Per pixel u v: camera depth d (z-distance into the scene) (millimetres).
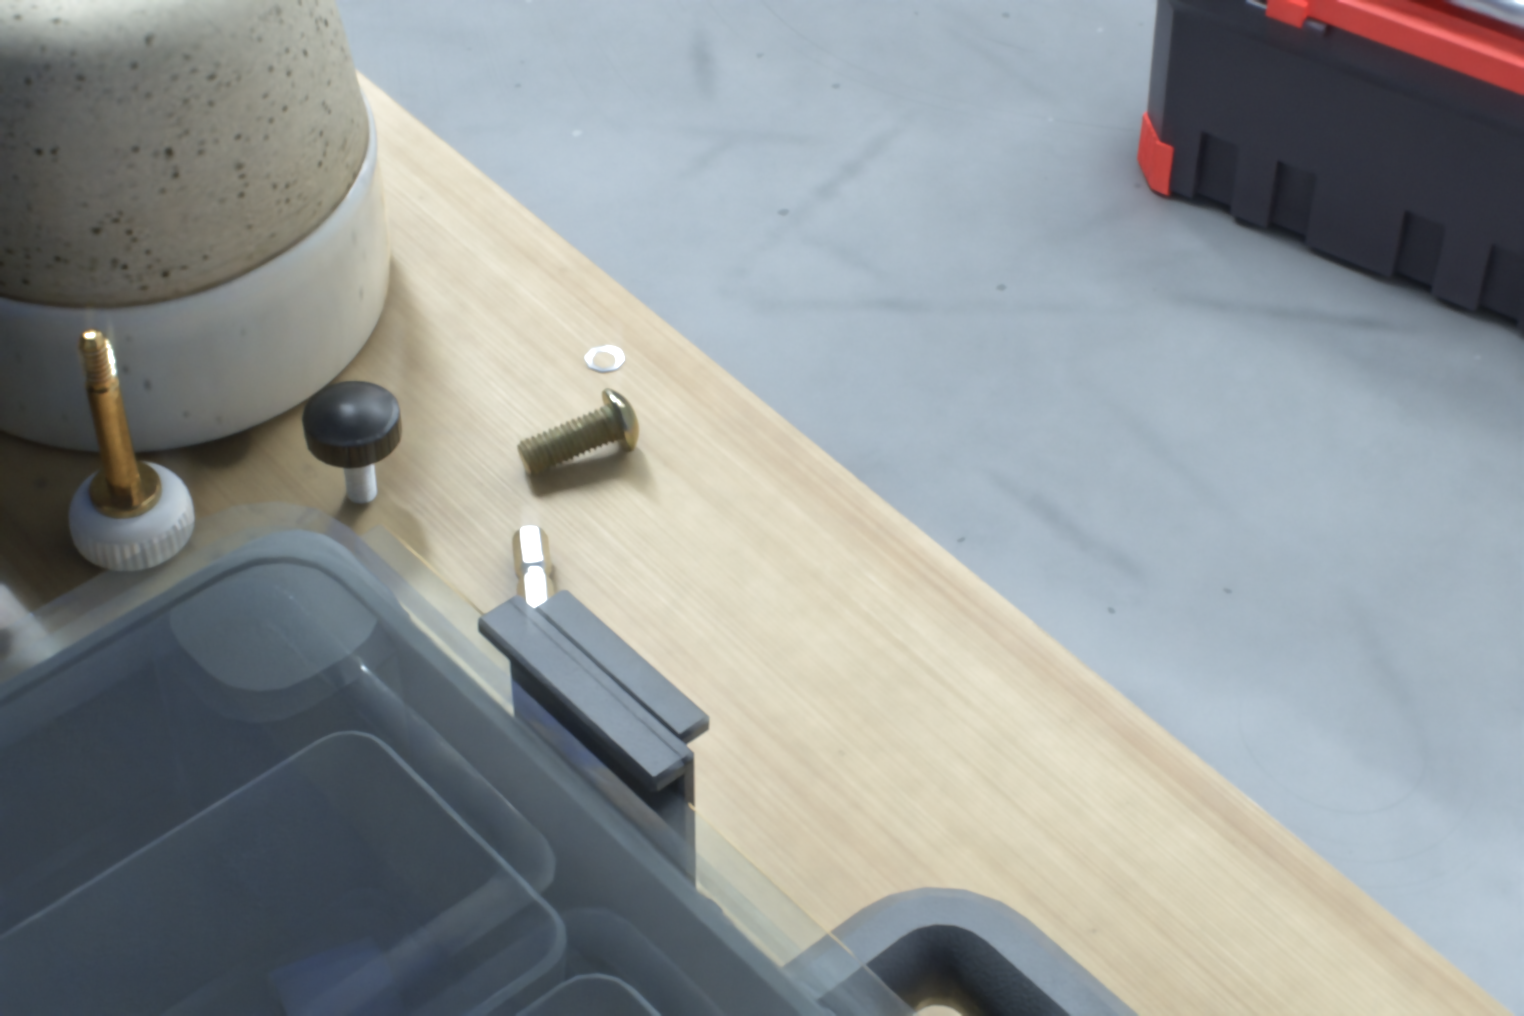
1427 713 1693
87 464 557
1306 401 1884
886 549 543
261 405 559
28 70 503
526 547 532
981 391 1887
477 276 598
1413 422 1871
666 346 583
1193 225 2011
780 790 501
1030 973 430
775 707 515
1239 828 496
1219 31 1907
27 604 531
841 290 1958
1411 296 1960
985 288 1961
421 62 2136
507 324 587
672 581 537
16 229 520
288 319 550
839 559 541
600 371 578
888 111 2100
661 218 2010
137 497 531
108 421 517
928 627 529
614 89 2115
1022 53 2153
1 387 549
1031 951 433
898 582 537
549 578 529
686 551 542
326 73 539
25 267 525
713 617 530
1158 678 1710
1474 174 1862
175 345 539
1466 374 1904
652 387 574
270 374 555
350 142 553
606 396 554
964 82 2126
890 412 1872
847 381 1892
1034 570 1772
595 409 556
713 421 568
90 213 517
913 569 540
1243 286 1965
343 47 550
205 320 538
